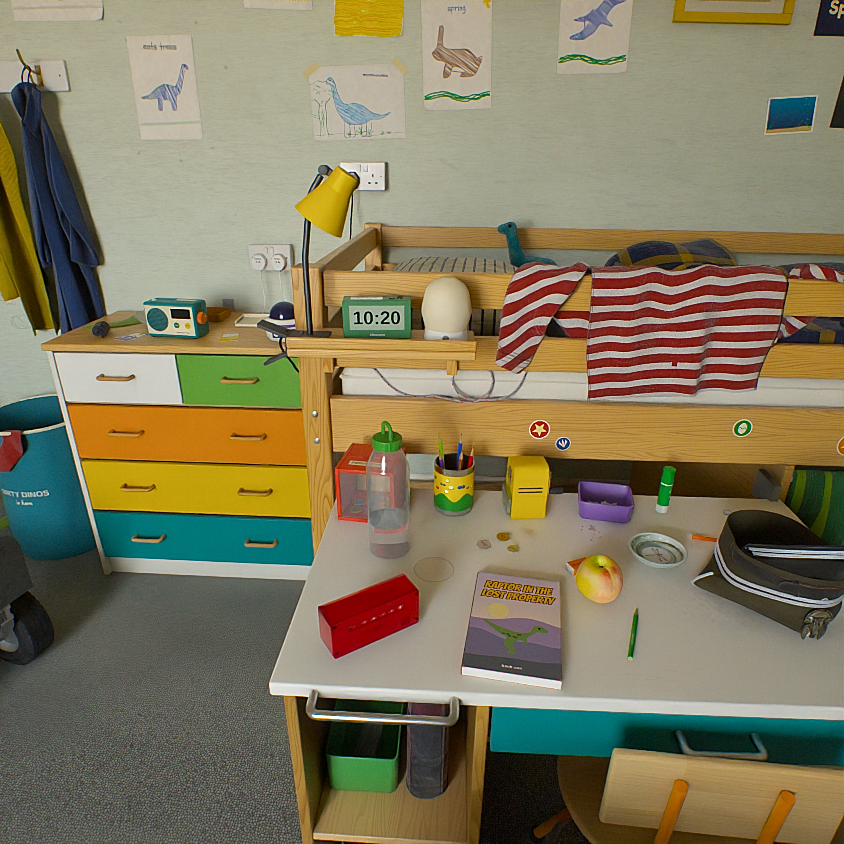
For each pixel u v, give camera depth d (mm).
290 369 1726
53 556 2137
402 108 1844
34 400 2230
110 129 1916
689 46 1733
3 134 1844
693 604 893
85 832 1262
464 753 1039
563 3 1708
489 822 1294
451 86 1812
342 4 1740
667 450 1188
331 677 762
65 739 1472
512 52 1767
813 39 1706
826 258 1951
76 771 1393
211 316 1954
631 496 1112
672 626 850
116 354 1738
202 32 1790
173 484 1909
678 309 1061
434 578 949
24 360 2267
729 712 728
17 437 1921
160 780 1376
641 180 1889
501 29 1745
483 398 1171
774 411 1142
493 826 1286
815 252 1887
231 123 1890
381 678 762
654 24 1716
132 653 1741
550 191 1919
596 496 1168
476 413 1180
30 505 2045
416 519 1108
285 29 1775
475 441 1205
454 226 1980
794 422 1149
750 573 848
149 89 1861
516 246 1761
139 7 1771
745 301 1046
